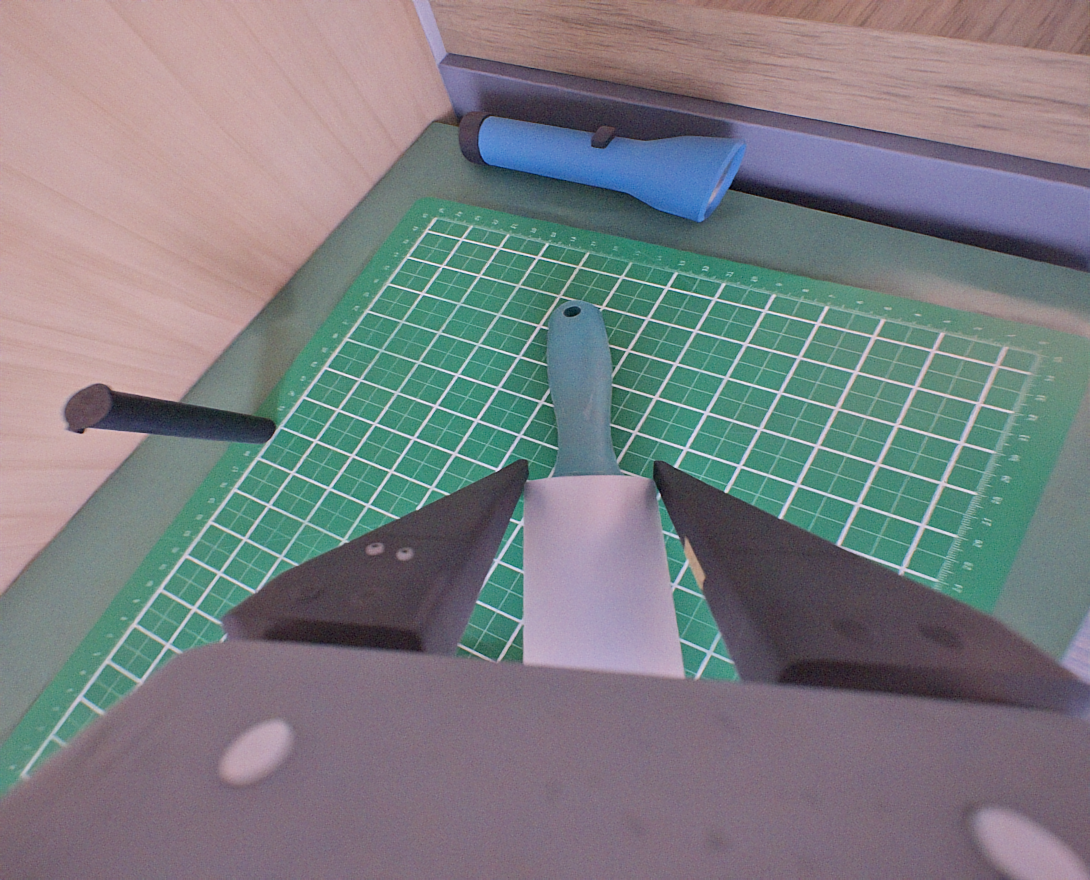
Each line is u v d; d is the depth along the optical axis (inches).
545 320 7.79
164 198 6.58
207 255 7.61
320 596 2.54
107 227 6.23
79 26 4.92
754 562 2.82
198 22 5.71
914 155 6.77
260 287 8.85
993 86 5.79
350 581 2.70
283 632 2.42
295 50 6.81
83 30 4.96
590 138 7.36
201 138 6.50
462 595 2.99
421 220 8.86
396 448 7.57
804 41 6.19
